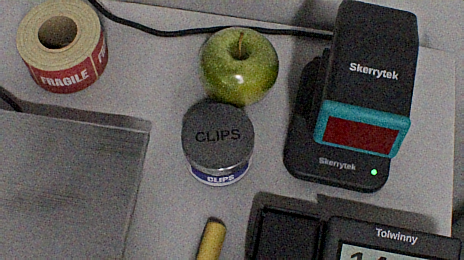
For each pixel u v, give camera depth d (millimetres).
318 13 720
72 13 631
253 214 592
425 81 654
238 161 565
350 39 455
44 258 512
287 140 610
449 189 602
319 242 540
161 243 580
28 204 533
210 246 561
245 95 594
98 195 537
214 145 573
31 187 539
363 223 525
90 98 645
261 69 588
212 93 605
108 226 525
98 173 545
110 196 536
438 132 629
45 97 646
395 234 521
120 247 517
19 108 616
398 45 452
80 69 617
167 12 691
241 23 685
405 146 622
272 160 616
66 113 638
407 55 450
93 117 636
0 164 549
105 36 678
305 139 606
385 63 449
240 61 587
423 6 673
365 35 456
